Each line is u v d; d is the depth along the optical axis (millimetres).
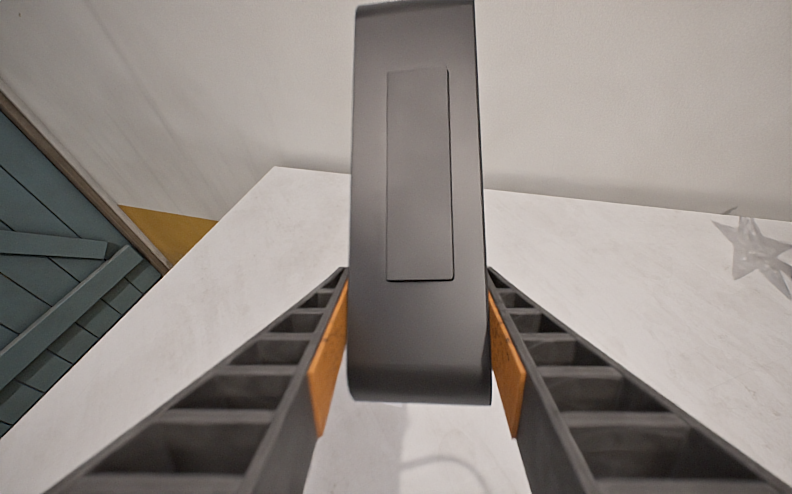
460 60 101
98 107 970
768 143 536
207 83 791
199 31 702
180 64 776
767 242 545
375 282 93
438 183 93
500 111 629
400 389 89
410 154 96
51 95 996
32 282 1176
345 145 796
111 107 953
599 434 52
